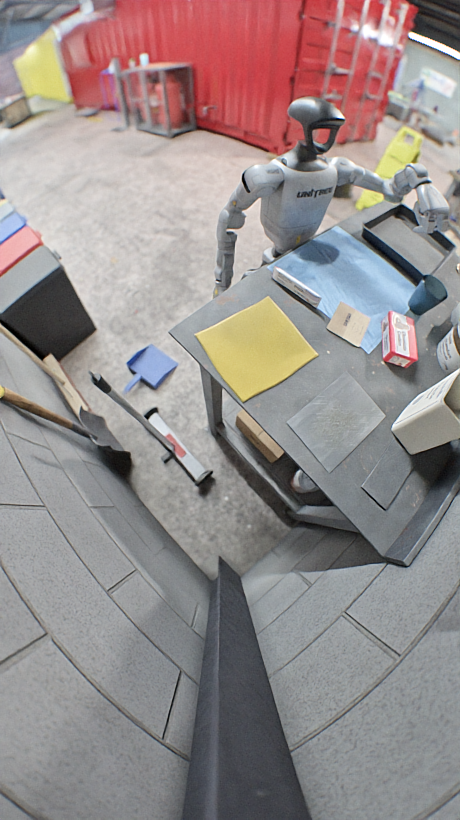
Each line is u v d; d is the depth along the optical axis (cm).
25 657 20.8
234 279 181.3
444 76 231.4
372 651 31.9
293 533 127.9
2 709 12.4
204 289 178.6
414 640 27.3
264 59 131.3
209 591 110.1
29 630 25.0
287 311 67.6
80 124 315.5
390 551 49.9
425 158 289.1
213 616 79.5
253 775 14.4
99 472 111.2
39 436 78.2
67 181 235.1
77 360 164.0
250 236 195.0
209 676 44.8
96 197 218.4
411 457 56.6
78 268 187.5
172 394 157.4
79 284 182.4
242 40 118.8
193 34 126.2
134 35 143.7
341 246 75.5
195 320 66.6
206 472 134.6
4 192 244.6
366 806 7.5
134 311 173.9
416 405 52.3
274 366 62.8
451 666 18.5
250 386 61.4
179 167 232.0
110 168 238.2
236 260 186.7
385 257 75.2
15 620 24.3
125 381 159.7
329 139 47.7
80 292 180.1
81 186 228.2
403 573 43.1
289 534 131.7
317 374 62.7
